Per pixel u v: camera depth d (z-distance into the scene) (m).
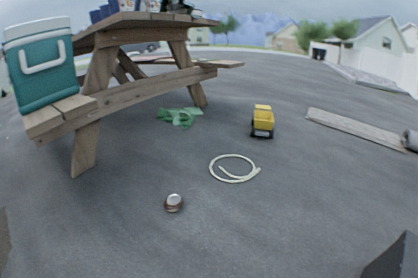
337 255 0.462
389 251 0.296
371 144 1.111
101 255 0.474
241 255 0.514
